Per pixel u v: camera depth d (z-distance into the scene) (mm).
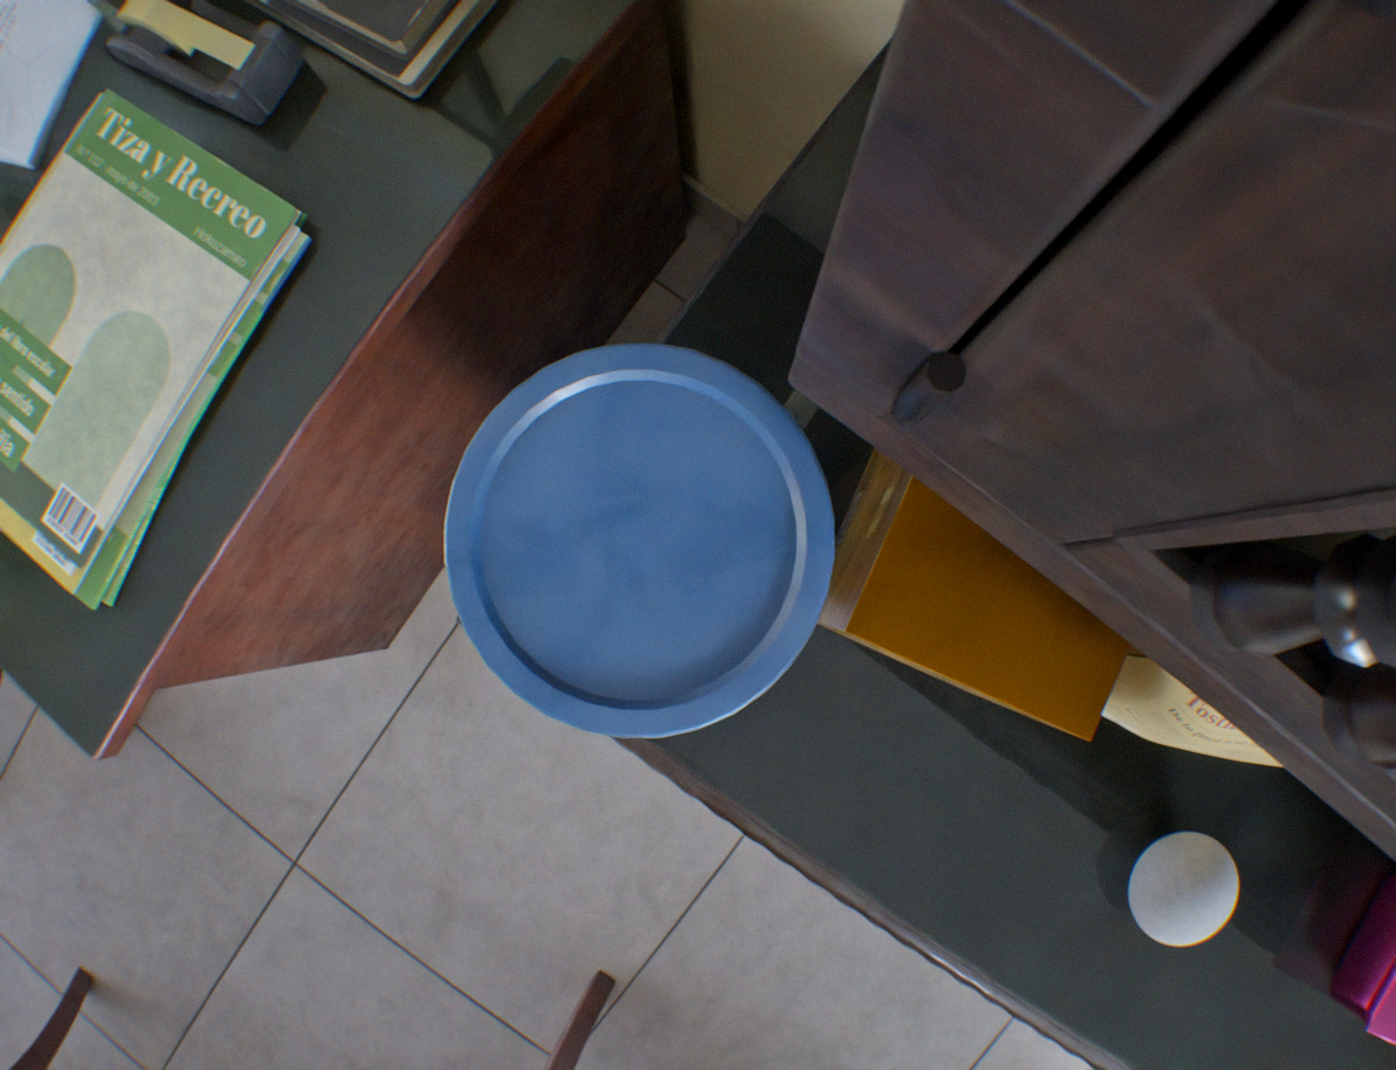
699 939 1466
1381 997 618
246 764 1474
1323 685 252
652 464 413
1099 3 93
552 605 411
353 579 1137
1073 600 452
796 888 1468
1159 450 190
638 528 412
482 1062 1459
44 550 695
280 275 706
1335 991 677
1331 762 302
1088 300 157
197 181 698
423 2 668
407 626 1480
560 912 1467
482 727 1475
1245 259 116
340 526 998
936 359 225
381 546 1157
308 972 1464
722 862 1470
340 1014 1461
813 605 408
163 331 694
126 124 701
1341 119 84
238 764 1474
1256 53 89
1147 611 305
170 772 1473
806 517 409
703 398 413
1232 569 230
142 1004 1461
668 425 413
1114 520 248
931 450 311
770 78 966
